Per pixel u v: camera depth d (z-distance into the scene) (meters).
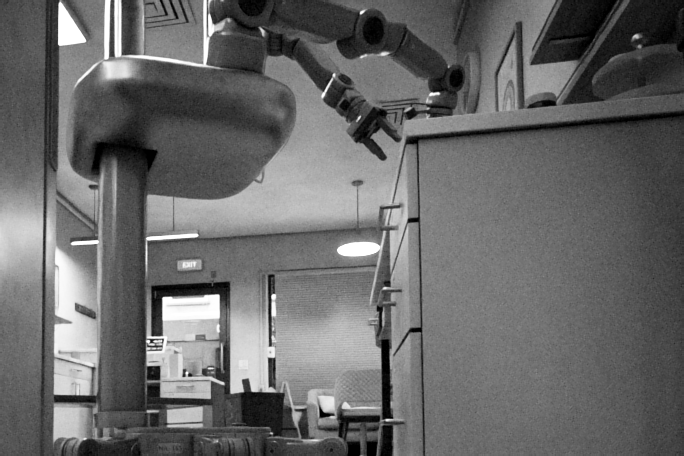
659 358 0.945
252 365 7.740
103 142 1.357
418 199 1.031
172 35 3.897
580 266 0.973
